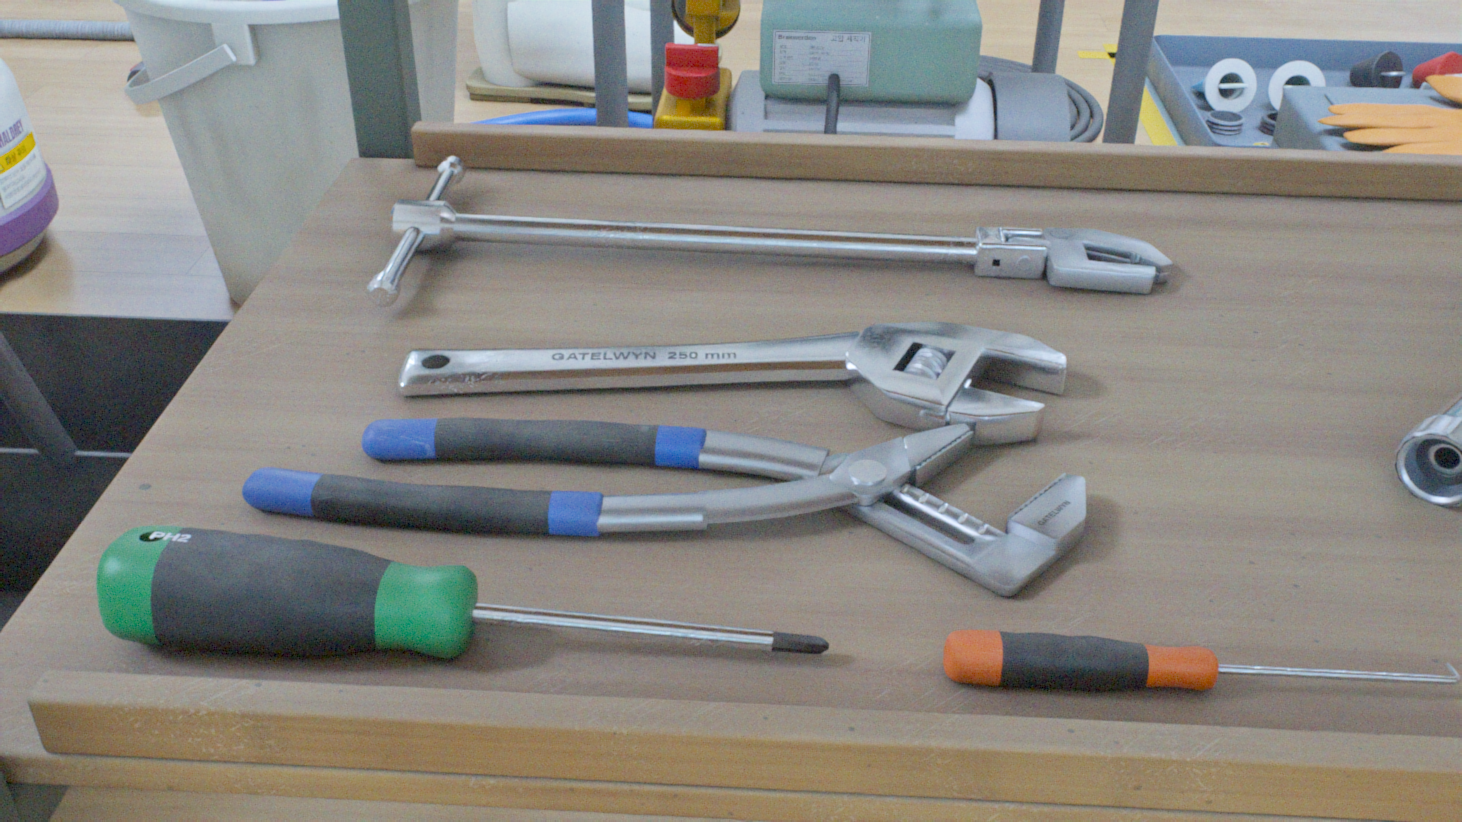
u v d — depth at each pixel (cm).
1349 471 48.2
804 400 51.6
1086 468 48.2
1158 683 38.6
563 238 60.4
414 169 69.1
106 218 129.1
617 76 93.0
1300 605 42.2
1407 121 116.3
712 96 108.0
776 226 64.1
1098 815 35.6
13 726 37.4
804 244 60.0
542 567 43.3
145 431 95.3
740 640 39.4
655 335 55.5
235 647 38.9
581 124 149.1
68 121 149.1
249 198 105.3
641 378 51.5
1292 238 63.7
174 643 39.0
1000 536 44.0
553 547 44.2
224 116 101.0
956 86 102.8
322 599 38.3
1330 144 116.4
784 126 104.5
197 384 52.0
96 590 42.1
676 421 50.3
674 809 36.4
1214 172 67.1
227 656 39.8
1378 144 113.8
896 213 65.4
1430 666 40.1
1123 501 46.6
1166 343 55.5
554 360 52.0
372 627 38.7
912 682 39.3
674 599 42.1
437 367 52.7
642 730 35.0
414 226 60.1
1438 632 41.3
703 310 57.3
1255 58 165.0
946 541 43.7
